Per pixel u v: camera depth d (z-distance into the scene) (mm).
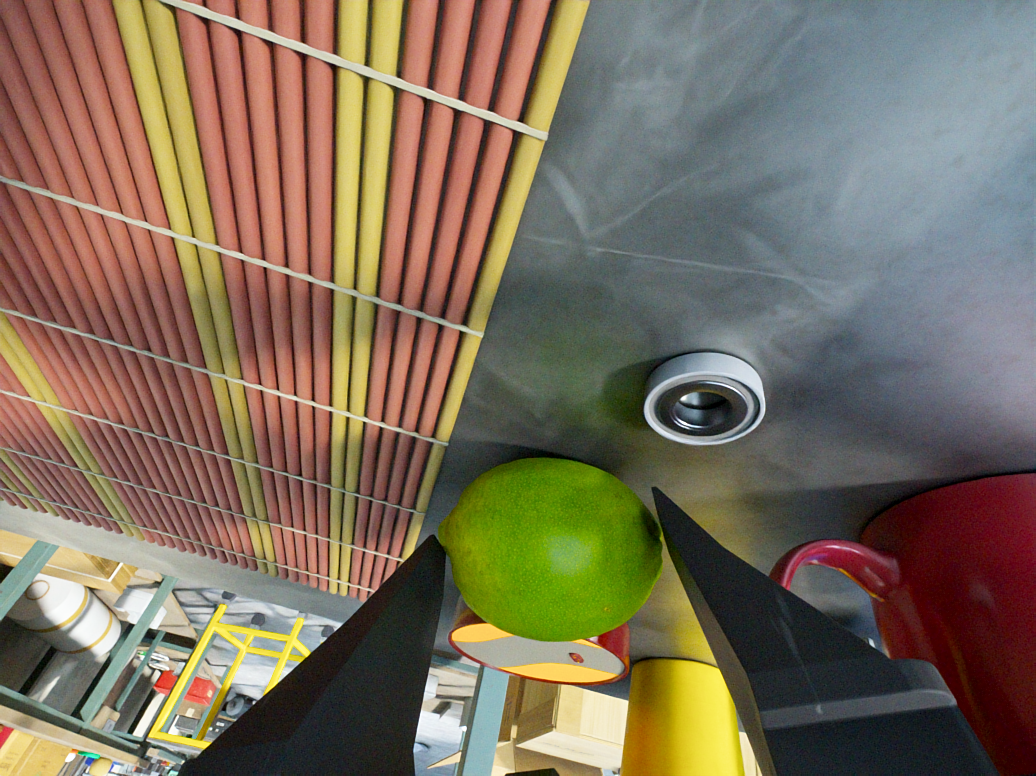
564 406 166
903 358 131
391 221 124
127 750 2435
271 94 108
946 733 81
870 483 168
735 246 117
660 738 288
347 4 93
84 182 132
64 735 1765
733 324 132
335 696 122
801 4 85
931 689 82
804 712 86
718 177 107
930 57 87
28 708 1581
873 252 112
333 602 350
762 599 106
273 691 124
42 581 2285
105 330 174
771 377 143
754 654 94
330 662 128
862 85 91
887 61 88
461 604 281
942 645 143
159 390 194
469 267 129
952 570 149
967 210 103
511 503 155
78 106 116
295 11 96
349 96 104
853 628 246
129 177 129
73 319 171
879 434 151
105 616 2648
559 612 149
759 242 115
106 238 145
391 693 140
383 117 106
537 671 312
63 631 2390
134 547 337
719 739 286
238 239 138
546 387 161
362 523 246
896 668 85
